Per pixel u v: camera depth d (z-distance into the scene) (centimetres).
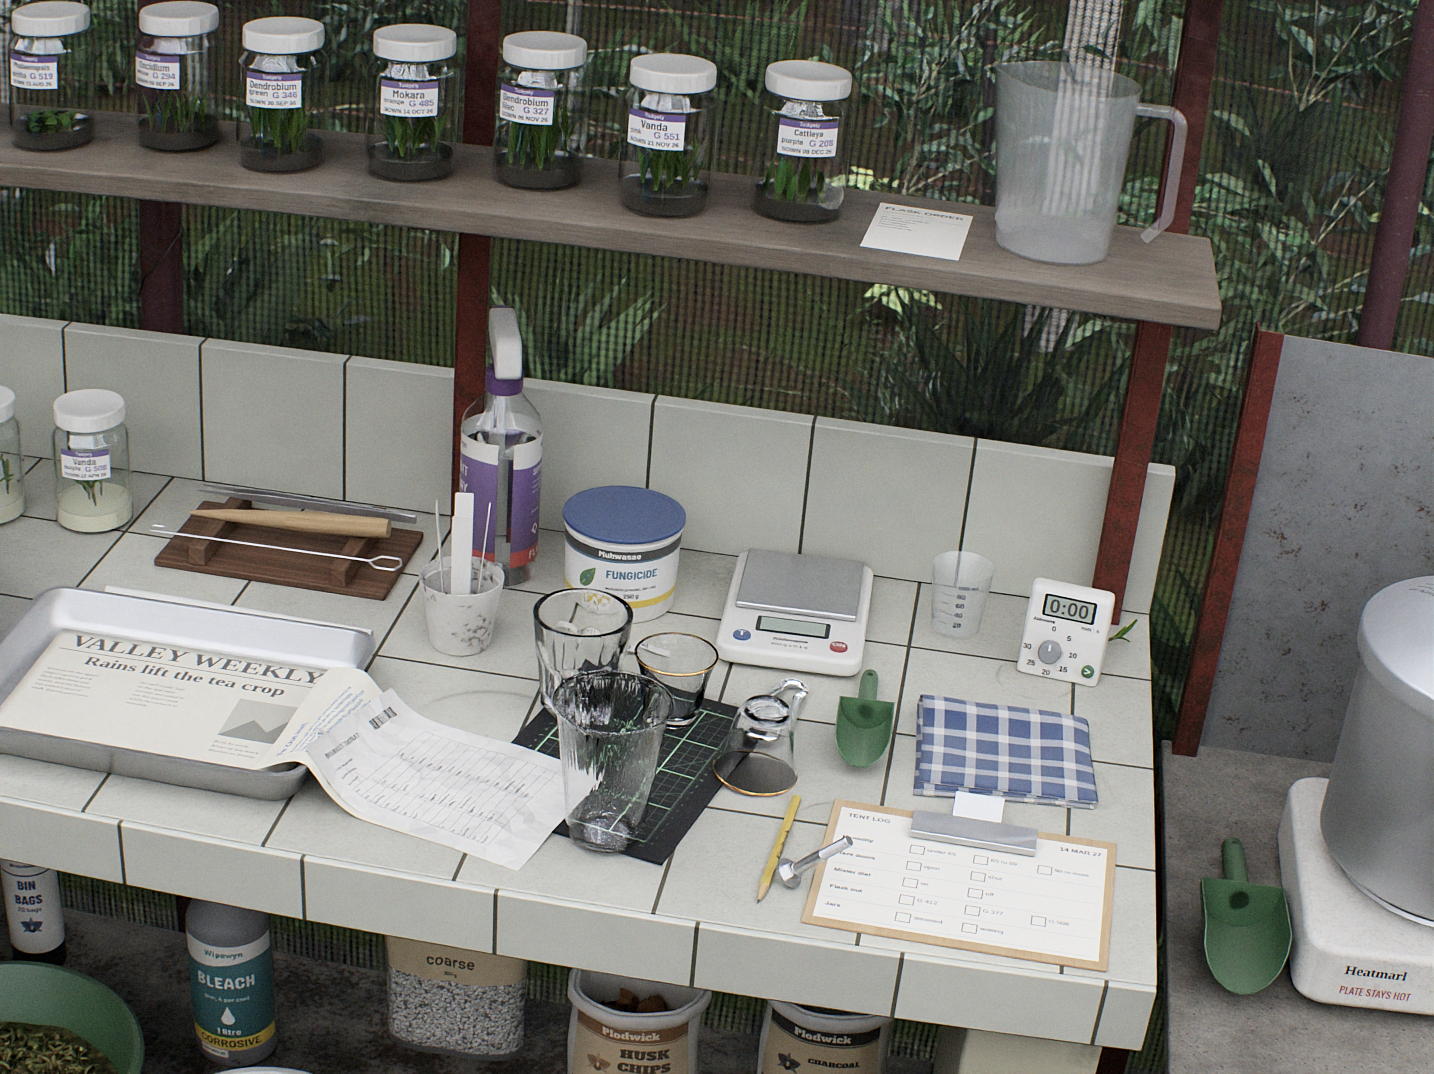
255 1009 220.6
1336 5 186.5
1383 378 192.0
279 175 179.4
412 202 175.0
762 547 208.2
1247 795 205.0
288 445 211.4
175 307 214.5
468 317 198.7
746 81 199.2
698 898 160.0
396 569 195.7
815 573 201.3
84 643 184.2
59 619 186.8
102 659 182.1
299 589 196.9
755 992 159.1
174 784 167.2
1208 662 205.5
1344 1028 173.4
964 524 203.7
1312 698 208.2
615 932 158.5
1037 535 203.0
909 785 175.8
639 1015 211.3
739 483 205.5
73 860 164.4
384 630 191.5
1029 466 199.9
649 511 196.8
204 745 171.7
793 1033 215.6
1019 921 159.5
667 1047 213.7
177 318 215.2
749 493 205.8
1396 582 201.1
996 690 190.4
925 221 180.2
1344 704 207.9
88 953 237.8
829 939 156.7
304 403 209.0
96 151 182.9
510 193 178.7
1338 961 171.7
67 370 211.5
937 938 157.1
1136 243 180.2
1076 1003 155.1
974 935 157.6
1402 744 169.1
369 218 175.9
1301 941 174.7
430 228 175.5
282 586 197.1
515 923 159.7
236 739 173.0
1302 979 174.4
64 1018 219.6
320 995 235.7
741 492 205.9
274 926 255.0
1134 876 166.2
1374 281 193.5
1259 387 192.0
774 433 202.5
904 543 205.6
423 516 211.8
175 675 180.9
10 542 200.3
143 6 199.1
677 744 178.0
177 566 198.0
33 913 229.2
